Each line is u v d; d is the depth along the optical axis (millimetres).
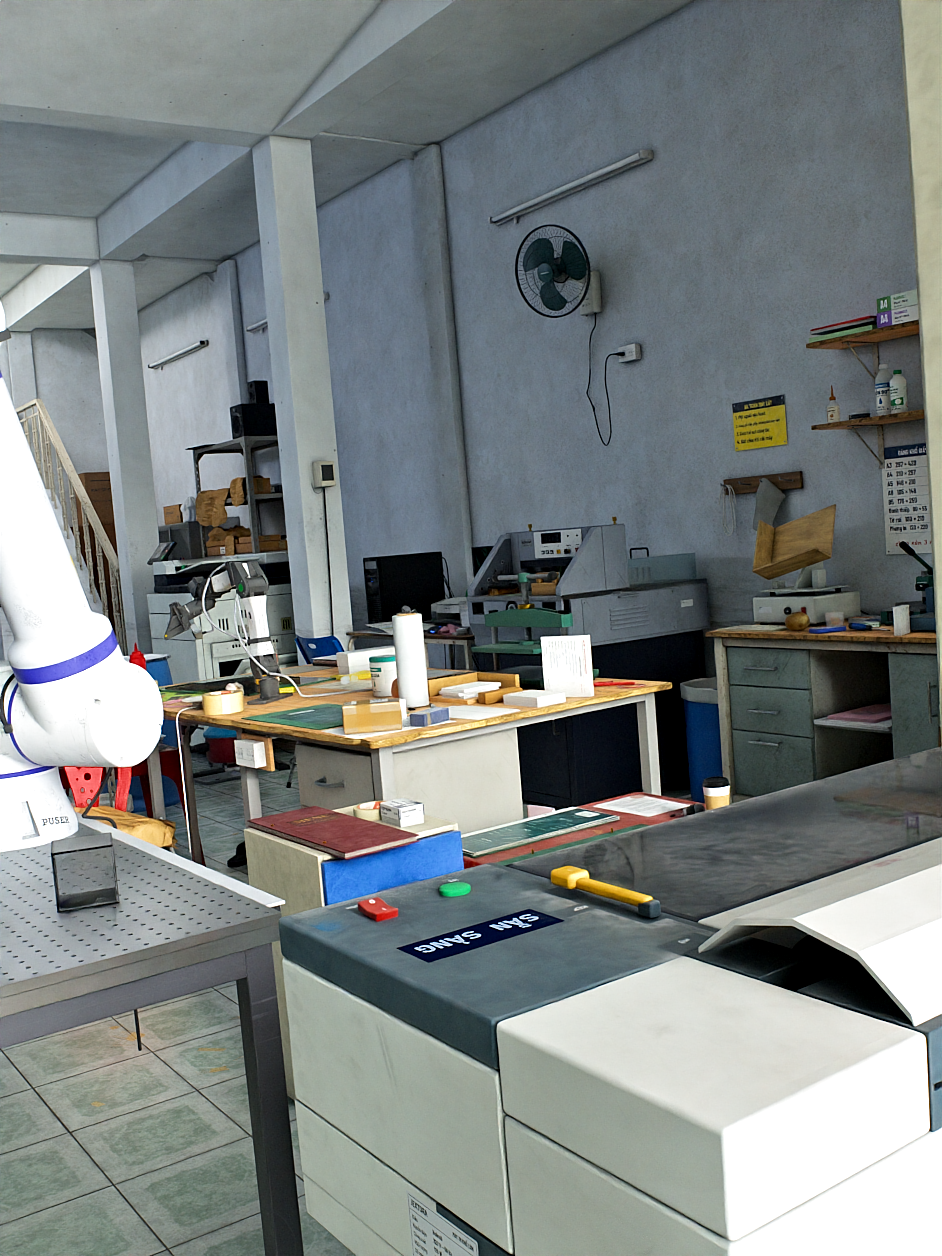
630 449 6049
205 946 1414
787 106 5034
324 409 6875
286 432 6867
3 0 5090
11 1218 2349
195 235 8773
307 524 6829
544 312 6473
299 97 6324
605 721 5347
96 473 11598
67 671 1788
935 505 278
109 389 9180
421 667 3599
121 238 8645
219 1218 2298
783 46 5014
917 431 4709
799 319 5112
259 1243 2203
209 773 6941
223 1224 2276
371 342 7942
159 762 4519
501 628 5553
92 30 5419
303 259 6783
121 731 1842
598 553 5276
